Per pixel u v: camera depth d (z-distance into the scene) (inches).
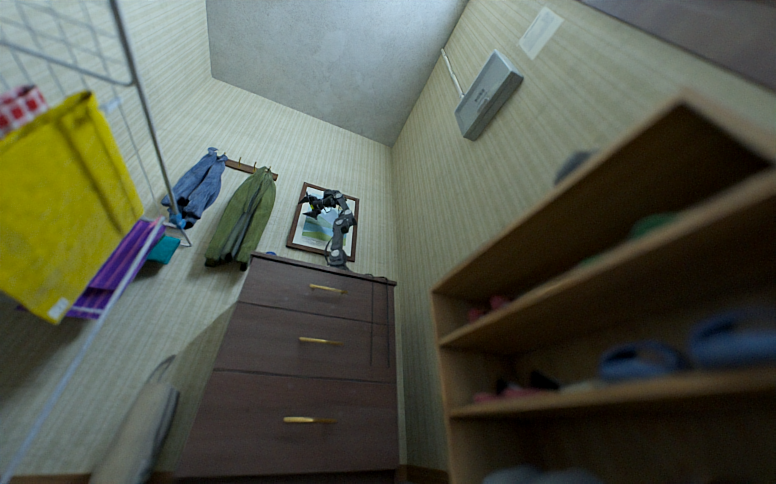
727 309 18.03
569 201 20.80
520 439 27.04
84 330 41.43
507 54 50.80
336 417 35.24
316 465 31.61
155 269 50.28
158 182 60.74
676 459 18.49
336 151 95.25
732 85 21.03
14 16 33.64
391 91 94.44
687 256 15.08
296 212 70.76
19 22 34.31
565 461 24.68
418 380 51.73
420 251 64.50
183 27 68.40
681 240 13.87
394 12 76.94
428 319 53.75
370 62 87.19
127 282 39.21
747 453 15.98
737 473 16.13
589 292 18.81
